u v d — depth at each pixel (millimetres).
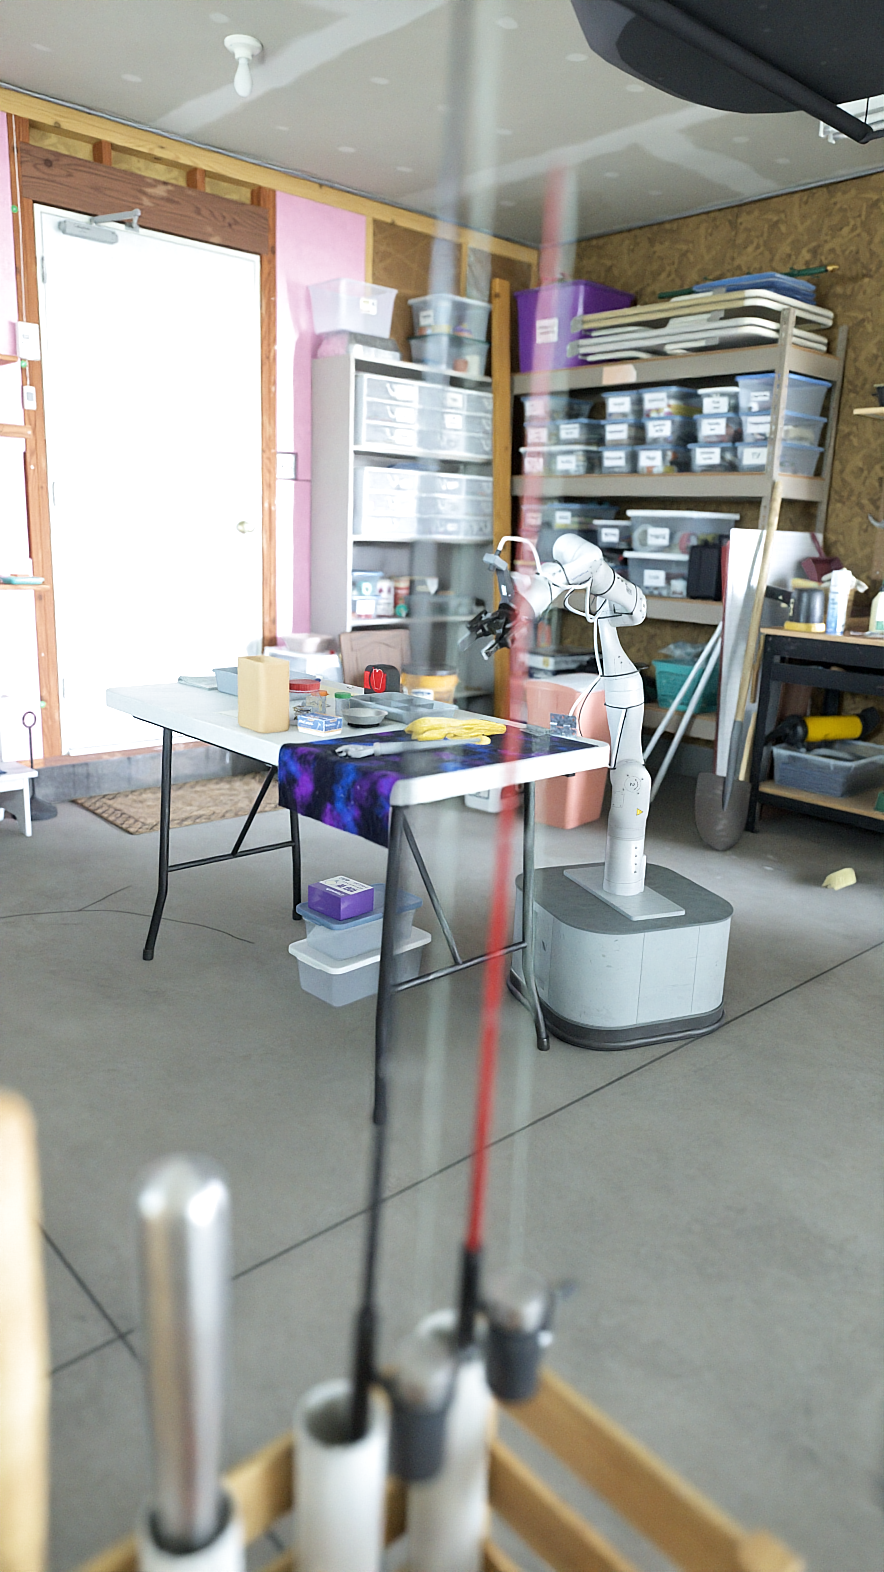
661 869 2782
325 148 4115
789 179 4268
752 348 4122
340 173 4402
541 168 4248
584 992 2385
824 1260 1731
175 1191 682
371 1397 836
